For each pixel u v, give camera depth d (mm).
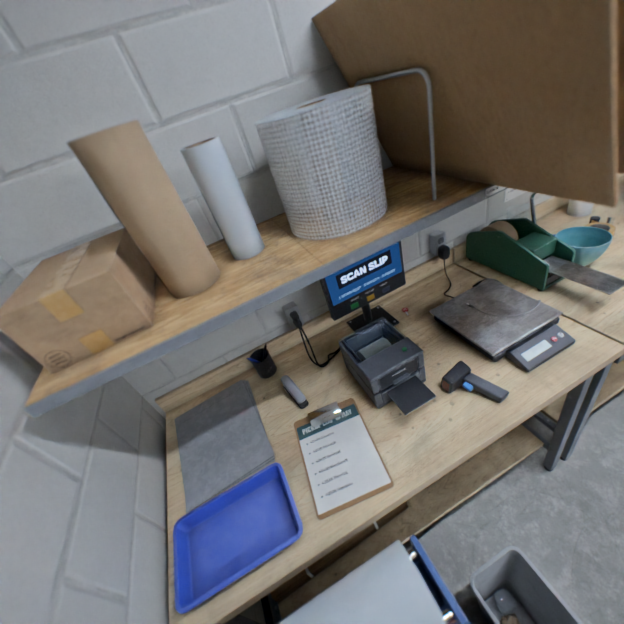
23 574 528
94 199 875
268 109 943
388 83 832
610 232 1342
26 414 686
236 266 860
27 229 847
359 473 893
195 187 963
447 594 658
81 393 640
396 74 766
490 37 532
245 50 855
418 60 692
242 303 699
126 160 609
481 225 1552
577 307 1147
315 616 599
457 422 935
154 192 658
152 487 1003
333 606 602
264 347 1263
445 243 1443
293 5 851
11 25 674
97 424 895
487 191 828
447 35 591
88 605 611
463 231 1521
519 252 1256
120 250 755
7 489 571
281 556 789
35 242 867
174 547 832
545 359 996
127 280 700
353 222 811
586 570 1243
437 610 573
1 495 556
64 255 819
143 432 1111
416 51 677
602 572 1228
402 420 987
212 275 808
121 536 777
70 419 804
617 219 1486
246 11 817
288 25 867
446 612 644
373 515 806
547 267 1177
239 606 736
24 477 612
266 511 879
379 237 769
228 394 1266
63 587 581
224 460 1036
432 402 1007
